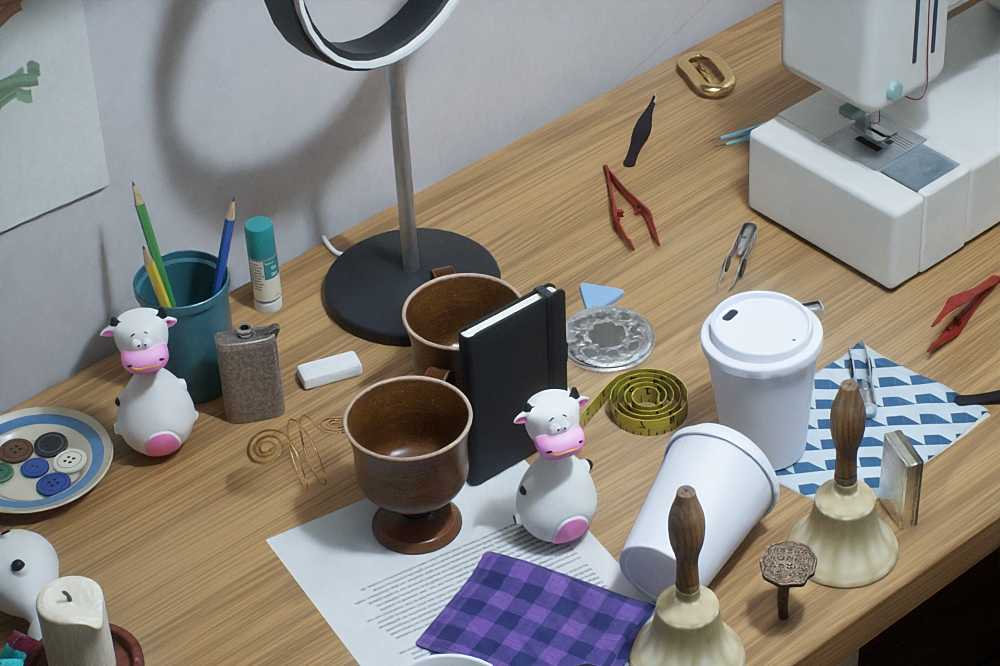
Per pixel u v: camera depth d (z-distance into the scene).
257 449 2.032
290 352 2.126
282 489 1.995
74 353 2.135
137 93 2.053
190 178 2.133
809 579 1.894
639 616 1.858
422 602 1.892
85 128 2.027
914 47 2.070
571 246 2.224
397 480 1.875
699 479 1.868
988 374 2.070
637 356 2.094
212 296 2.059
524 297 1.936
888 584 1.888
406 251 2.151
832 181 2.145
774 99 2.389
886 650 2.873
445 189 2.297
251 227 2.119
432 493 1.887
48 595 1.502
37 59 1.967
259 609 1.893
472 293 2.029
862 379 2.053
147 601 1.904
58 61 1.981
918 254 2.151
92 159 2.045
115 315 2.147
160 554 1.943
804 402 1.953
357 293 2.157
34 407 2.056
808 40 2.095
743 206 2.260
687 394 2.040
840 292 2.160
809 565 1.829
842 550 1.882
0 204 2.004
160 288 2.001
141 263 2.140
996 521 1.943
